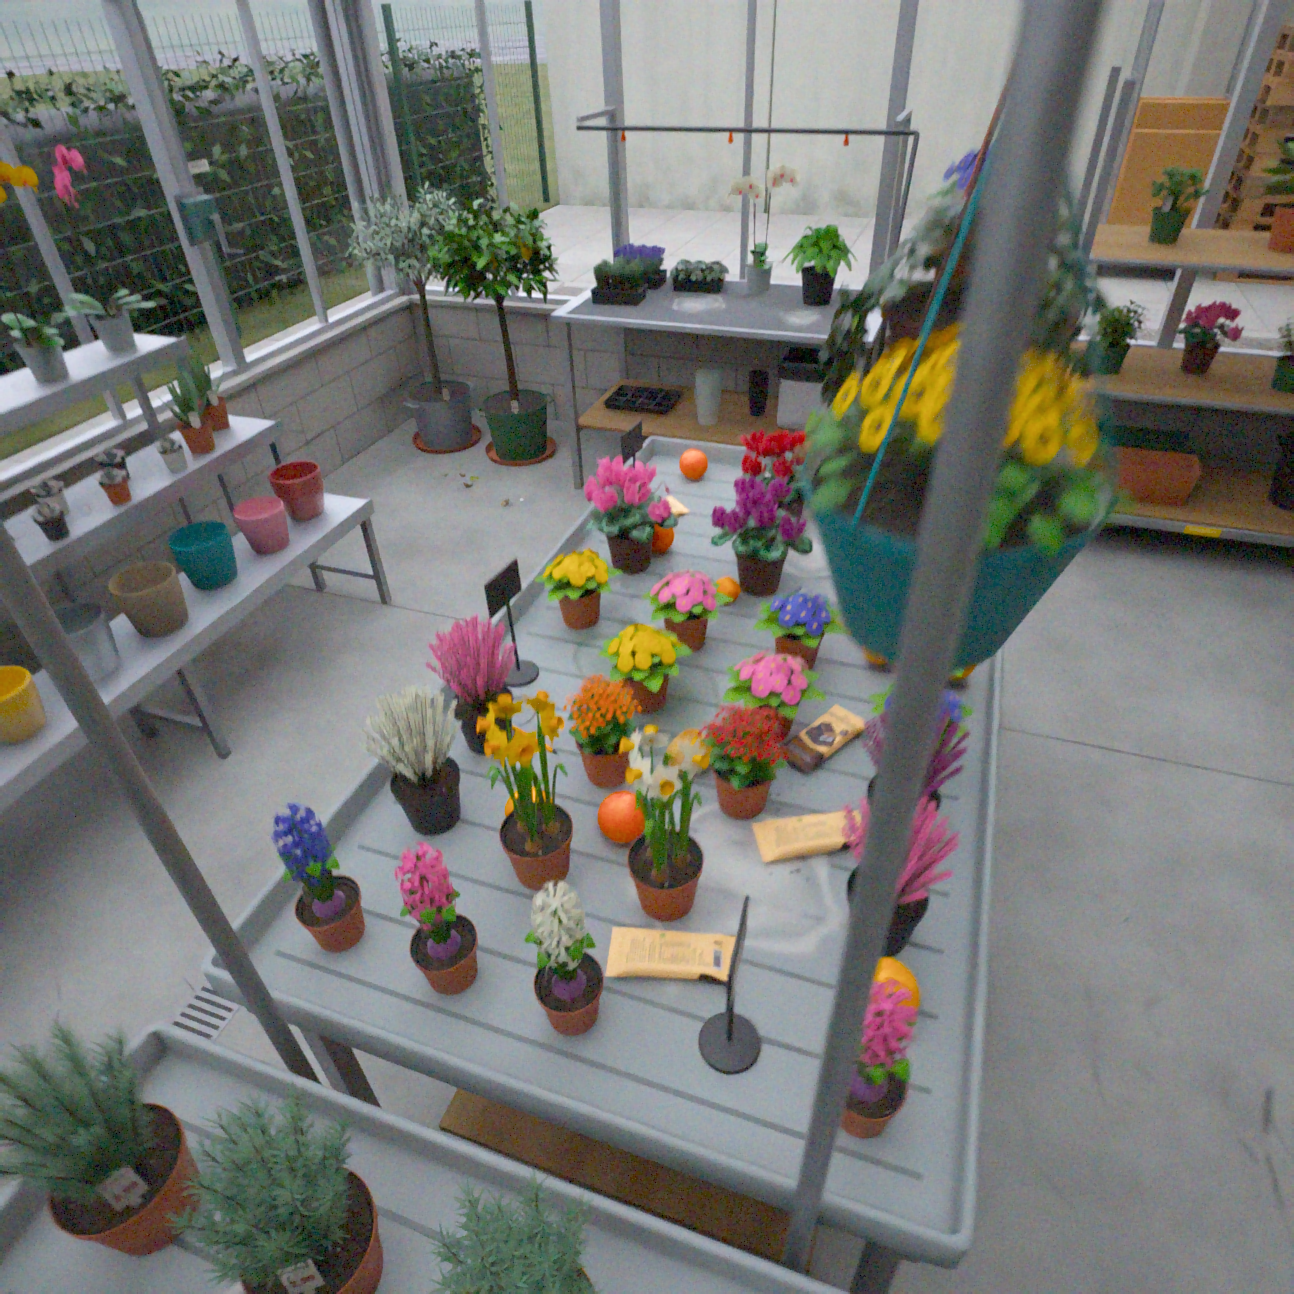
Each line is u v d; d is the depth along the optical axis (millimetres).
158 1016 1906
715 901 1250
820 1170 741
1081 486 635
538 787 1160
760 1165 965
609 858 1318
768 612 1627
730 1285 874
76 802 2434
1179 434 3454
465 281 3638
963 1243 853
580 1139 1449
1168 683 2731
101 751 731
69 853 2286
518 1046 1083
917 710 408
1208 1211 1549
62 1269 898
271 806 2405
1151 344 3468
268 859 2254
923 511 683
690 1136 992
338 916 1164
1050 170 267
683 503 2237
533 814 1211
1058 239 997
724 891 1263
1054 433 611
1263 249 2811
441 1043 1089
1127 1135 1658
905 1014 843
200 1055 1052
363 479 4061
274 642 3030
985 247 288
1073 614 3045
